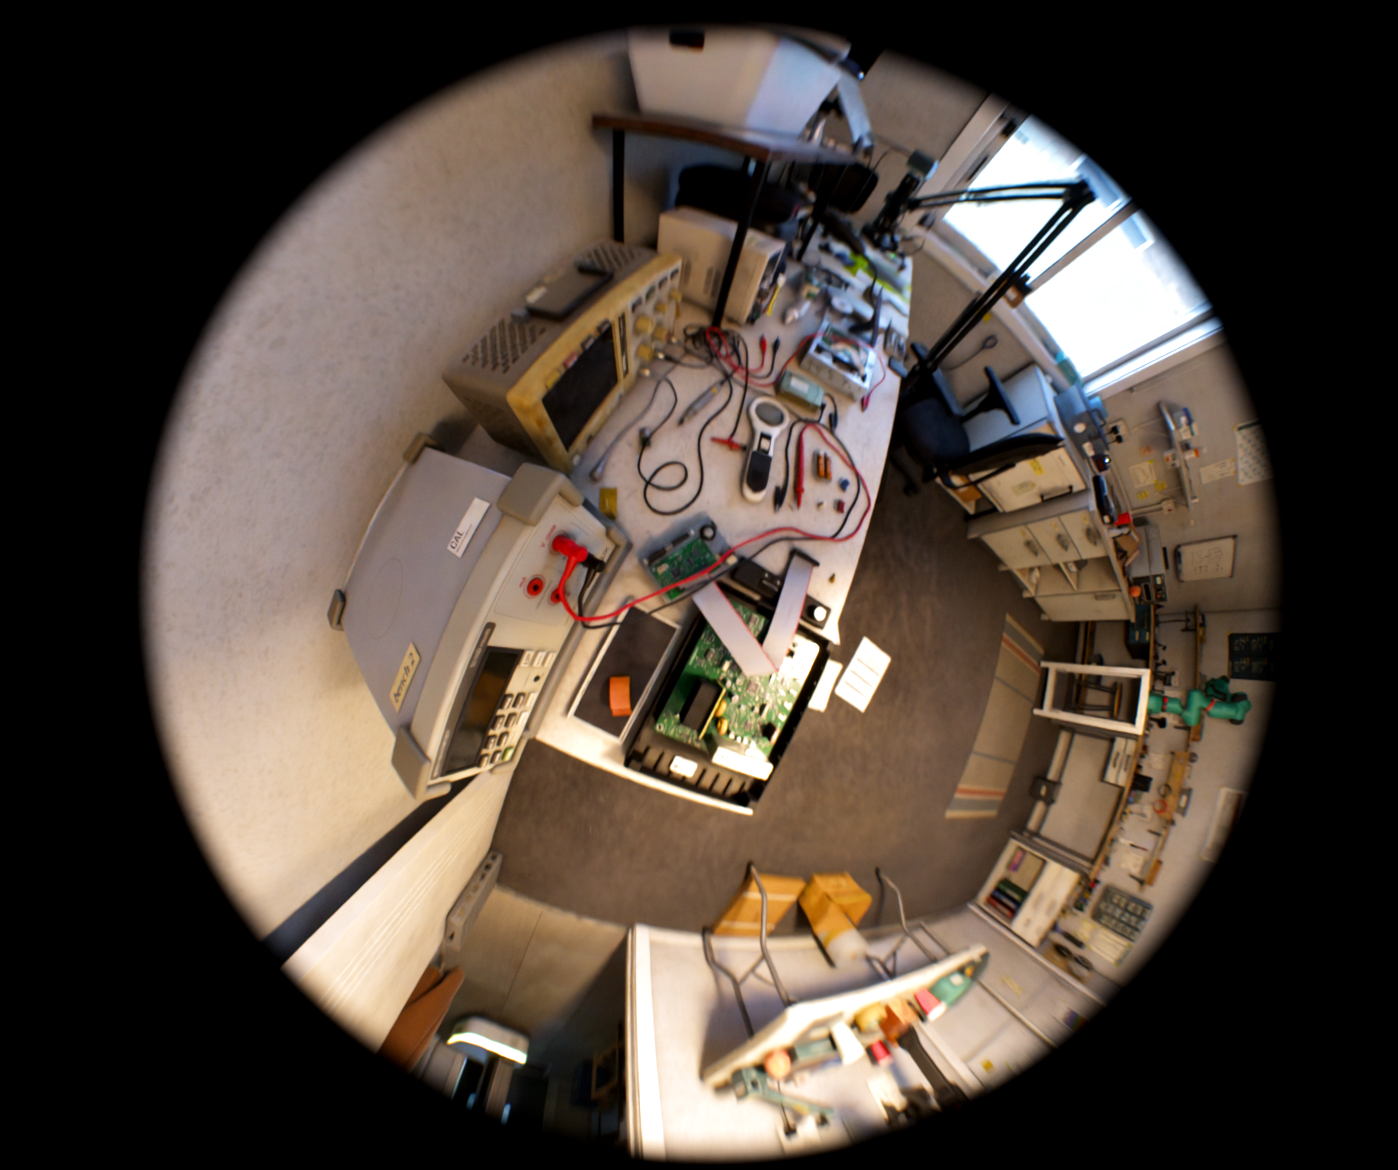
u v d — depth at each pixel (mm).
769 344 410
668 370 365
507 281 215
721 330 384
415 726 125
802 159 142
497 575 140
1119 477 769
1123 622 1413
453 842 463
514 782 880
